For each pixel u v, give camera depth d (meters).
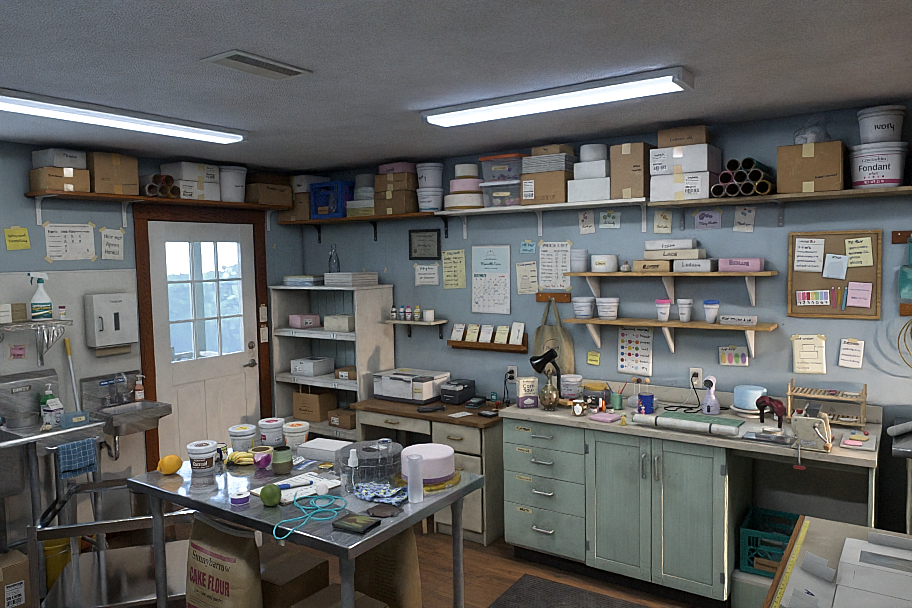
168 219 4.511
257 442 3.118
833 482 3.417
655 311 3.911
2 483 3.258
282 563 2.795
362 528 2.056
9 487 3.285
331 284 4.906
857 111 3.280
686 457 3.194
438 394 4.590
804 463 2.978
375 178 4.656
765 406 3.352
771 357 3.574
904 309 3.215
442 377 4.632
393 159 4.688
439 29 2.025
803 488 3.497
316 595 2.582
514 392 4.487
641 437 3.308
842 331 3.379
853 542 1.916
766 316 3.574
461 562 2.580
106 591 3.140
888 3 1.885
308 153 4.346
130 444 4.341
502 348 4.422
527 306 4.388
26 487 3.832
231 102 2.904
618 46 2.227
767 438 3.027
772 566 3.183
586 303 3.979
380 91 2.765
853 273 3.326
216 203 4.542
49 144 3.831
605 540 3.459
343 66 2.395
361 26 1.985
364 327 4.752
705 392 3.761
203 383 4.801
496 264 4.491
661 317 3.725
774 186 3.314
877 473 3.133
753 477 3.634
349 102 2.949
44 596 3.420
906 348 3.201
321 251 5.423
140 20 1.899
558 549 3.618
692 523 3.199
